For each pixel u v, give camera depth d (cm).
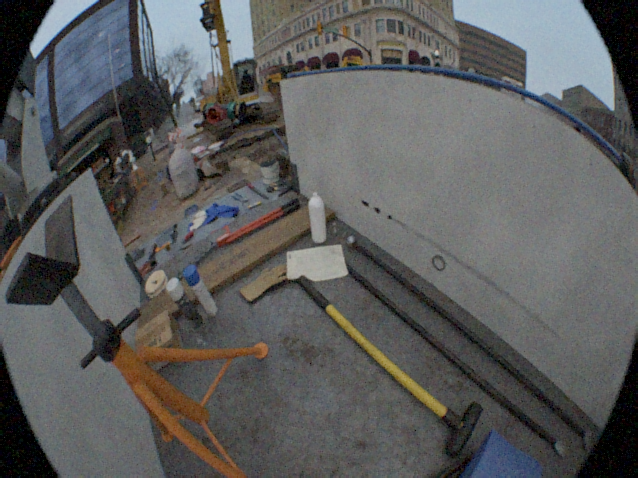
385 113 73.8
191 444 23.4
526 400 35.8
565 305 30.4
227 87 897.8
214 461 25.0
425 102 58.2
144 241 306.1
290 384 63.5
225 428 51.1
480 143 48.0
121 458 19.8
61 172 490.9
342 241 114.9
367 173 96.1
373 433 48.5
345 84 82.9
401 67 78.8
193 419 33.7
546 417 24.7
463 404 47.0
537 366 41.7
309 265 104.5
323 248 112.4
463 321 69.7
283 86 121.8
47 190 28.2
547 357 37.2
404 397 55.0
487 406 42.7
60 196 33.6
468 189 57.6
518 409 34.1
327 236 119.4
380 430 48.8
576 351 23.2
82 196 52.7
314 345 73.9
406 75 58.8
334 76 85.6
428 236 79.8
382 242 105.8
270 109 864.7
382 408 53.9
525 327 47.5
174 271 110.1
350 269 96.1
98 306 48.6
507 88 44.2
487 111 41.7
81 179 52.6
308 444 48.2
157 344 62.5
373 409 54.3
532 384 36.9
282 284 97.3
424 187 73.1
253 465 42.6
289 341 76.0
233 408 56.8
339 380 63.2
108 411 27.6
